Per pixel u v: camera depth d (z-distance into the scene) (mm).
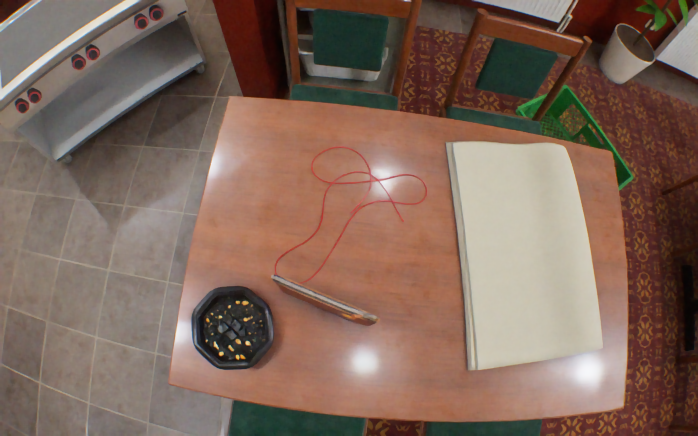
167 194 1744
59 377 1434
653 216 1763
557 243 897
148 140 1838
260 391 800
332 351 834
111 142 1835
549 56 1078
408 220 935
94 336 1513
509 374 817
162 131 1856
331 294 875
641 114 1996
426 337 846
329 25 1128
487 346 826
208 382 801
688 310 1542
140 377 1468
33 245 1640
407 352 835
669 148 1924
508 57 1120
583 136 1909
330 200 948
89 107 1765
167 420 1413
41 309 1536
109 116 1743
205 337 822
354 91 1382
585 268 867
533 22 2194
